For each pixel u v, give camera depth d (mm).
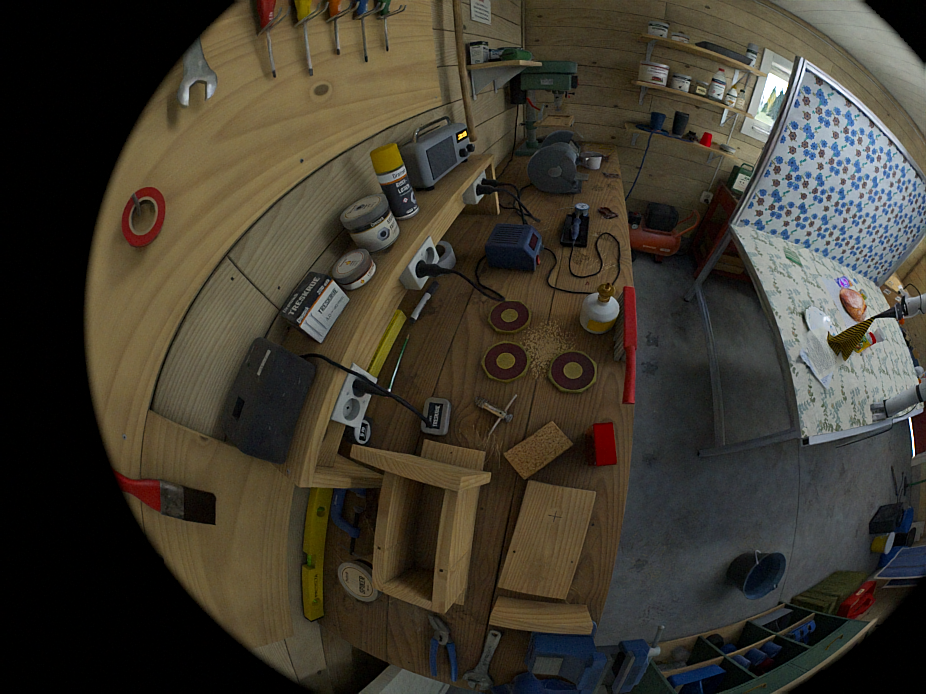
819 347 699
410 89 374
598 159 1070
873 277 1022
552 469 422
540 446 421
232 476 128
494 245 631
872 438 962
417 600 170
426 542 307
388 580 191
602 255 741
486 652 159
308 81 145
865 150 427
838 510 717
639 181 1660
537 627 181
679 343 1591
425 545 303
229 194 126
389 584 181
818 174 719
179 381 86
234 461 142
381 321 421
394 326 559
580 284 673
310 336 275
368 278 357
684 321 1691
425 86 414
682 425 1283
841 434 501
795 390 625
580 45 856
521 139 1426
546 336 582
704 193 1572
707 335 1387
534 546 320
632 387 444
